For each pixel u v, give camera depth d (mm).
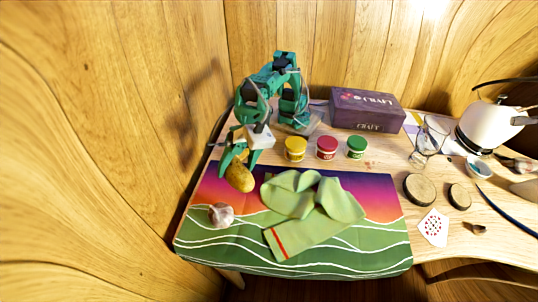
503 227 318
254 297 853
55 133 155
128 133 285
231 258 349
